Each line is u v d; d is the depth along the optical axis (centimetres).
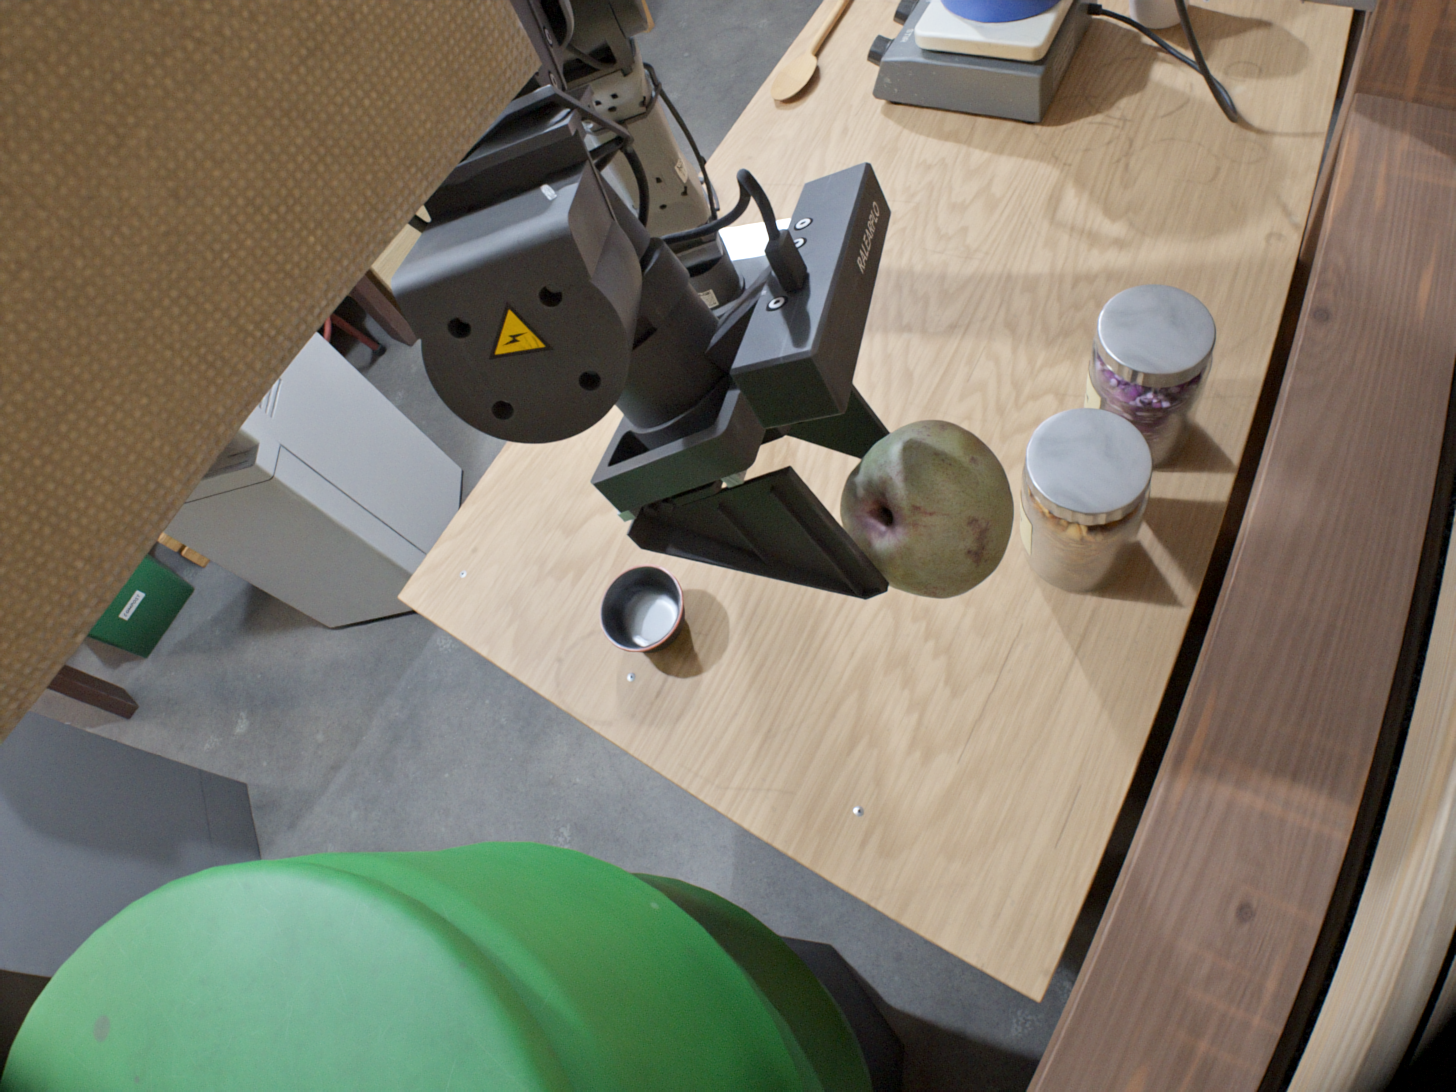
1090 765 53.9
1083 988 34.0
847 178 33.4
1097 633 58.4
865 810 56.8
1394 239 48.2
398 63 11.5
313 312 11.6
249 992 39.2
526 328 24.2
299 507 142.3
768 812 58.7
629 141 31.3
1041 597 61.0
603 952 47.4
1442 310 44.9
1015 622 60.6
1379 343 45.2
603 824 144.6
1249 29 84.9
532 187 28.1
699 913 66.9
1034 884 51.2
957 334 75.6
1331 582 39.6
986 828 53.9
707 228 33.4
